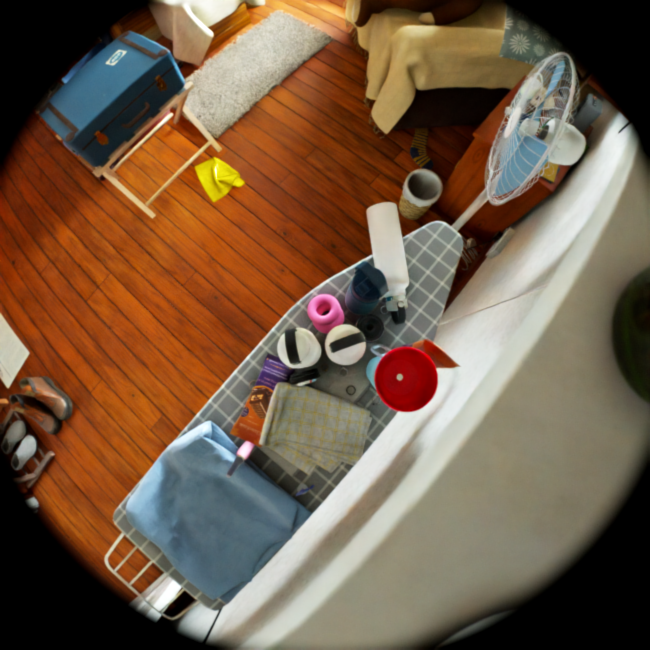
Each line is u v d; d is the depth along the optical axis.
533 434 0.118
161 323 1.646
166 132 1.839
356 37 1.883
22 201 1.780
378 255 0.709
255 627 0.595
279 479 0.692
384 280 0.527
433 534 0.112
